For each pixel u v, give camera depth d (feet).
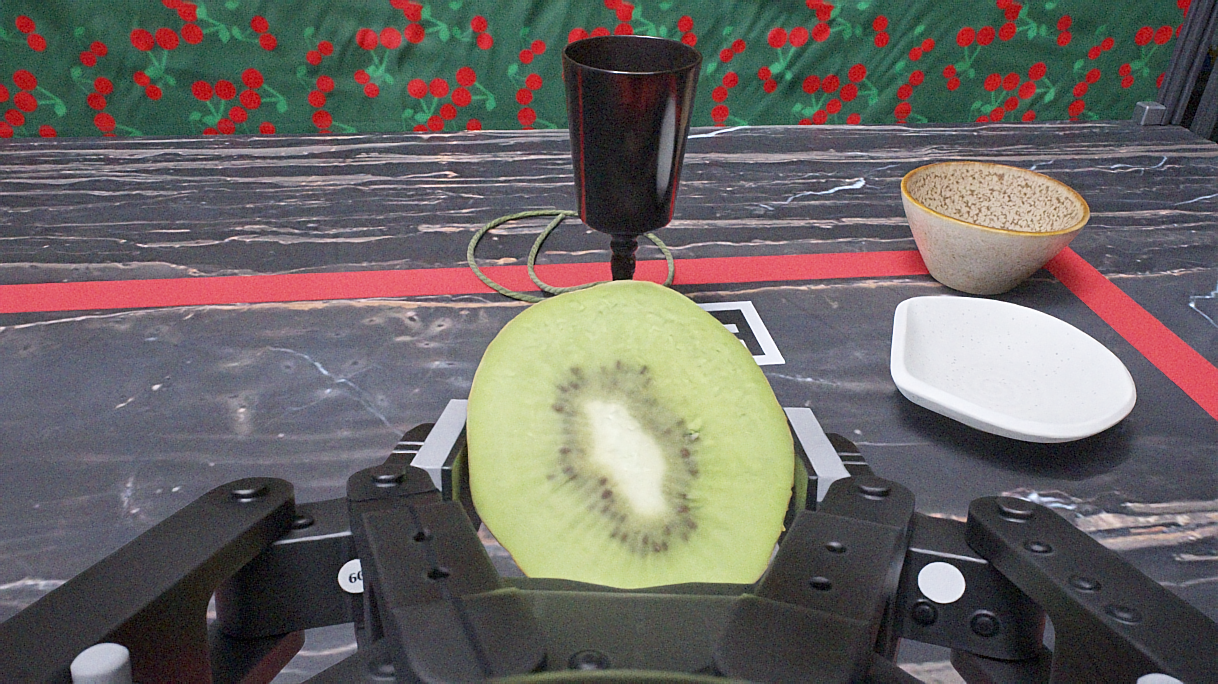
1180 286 1.911
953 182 1.975
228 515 0.391
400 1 2.382
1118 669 0.316
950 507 1.309
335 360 1.582
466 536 0.341
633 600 0.335
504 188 2.247
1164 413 1.522
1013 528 0.393
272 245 1.947
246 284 1.798
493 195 2.208
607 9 2.464
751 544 0.489
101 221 2.021
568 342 0.489
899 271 1.930
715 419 0.490
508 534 0.488
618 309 0.489
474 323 1.700
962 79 2.712
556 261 1.923
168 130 2.480
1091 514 1.306
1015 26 2.646
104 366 1.545
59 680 0.284
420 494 0.416
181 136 2.484
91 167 2.280
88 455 1.349
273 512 0.398
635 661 0.298
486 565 0.319
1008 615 0.399
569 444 0.488
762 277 1.889
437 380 1.540
